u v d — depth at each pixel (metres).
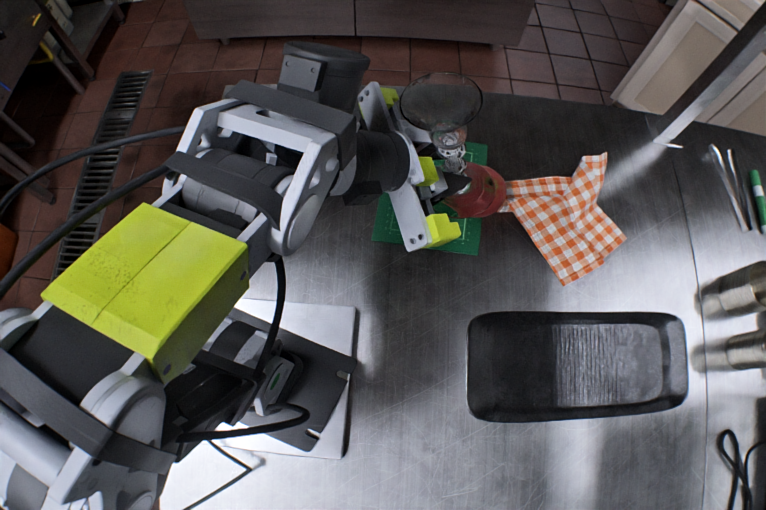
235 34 1.605
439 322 0.534
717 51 1.057
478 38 1.592
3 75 1.133
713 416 0.484
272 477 0.469
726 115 1.202
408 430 0.490
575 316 0.524
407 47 1.770
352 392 0.505
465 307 0.540
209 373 0.298
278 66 1.730
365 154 0.324
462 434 0.488
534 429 0.489
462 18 1.493
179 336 0.179
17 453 0.120
